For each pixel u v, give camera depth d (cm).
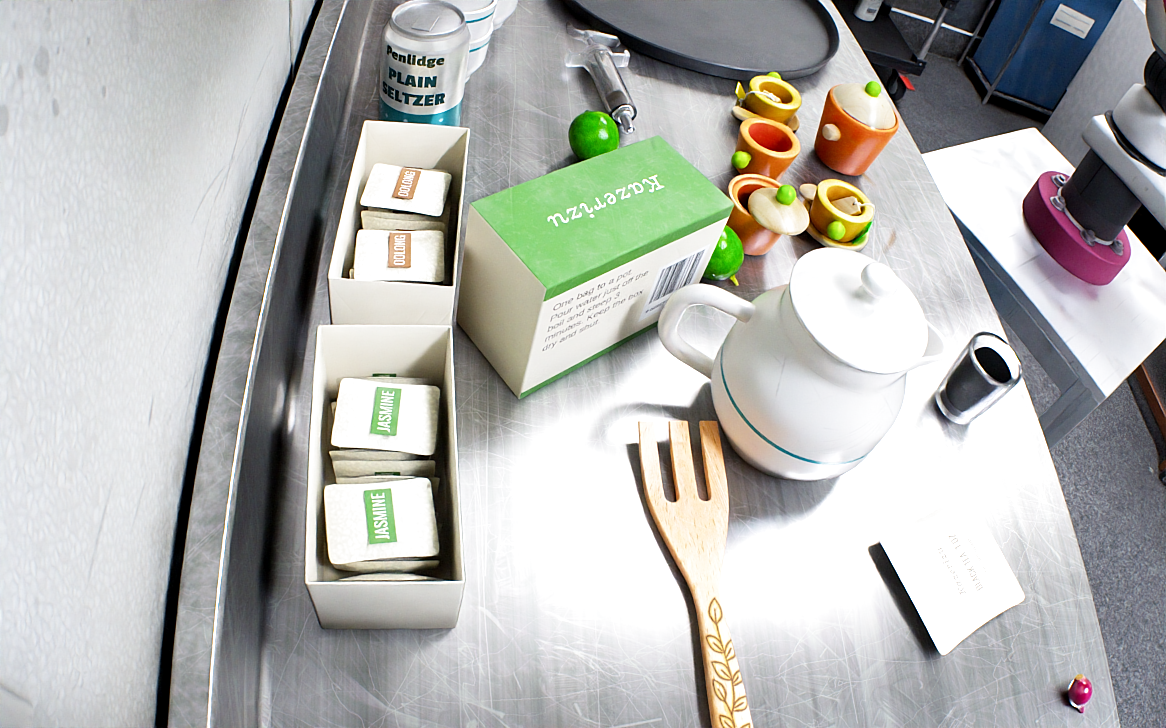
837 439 45.1
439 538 44.0
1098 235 84.3
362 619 40.2
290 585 42.3
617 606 45.2
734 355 47.8
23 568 18.7
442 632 42.6
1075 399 80.3
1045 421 85.2
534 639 43.3
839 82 82.5
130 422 28.5
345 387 43.8
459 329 54.0
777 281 62.0
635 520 48.5
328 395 48.8
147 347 30.3
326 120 55.4
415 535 39.7
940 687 45.2
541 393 52.3
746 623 45.9
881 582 48.8
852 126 66.2
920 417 57.1
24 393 19.0
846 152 69.0
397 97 57.0
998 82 262.0
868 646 46.1
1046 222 86.8
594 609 44.9
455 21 54.7
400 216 52.7
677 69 76.8
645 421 50.8
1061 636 48.5
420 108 57.6
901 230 69.3
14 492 18.4
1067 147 216.1
